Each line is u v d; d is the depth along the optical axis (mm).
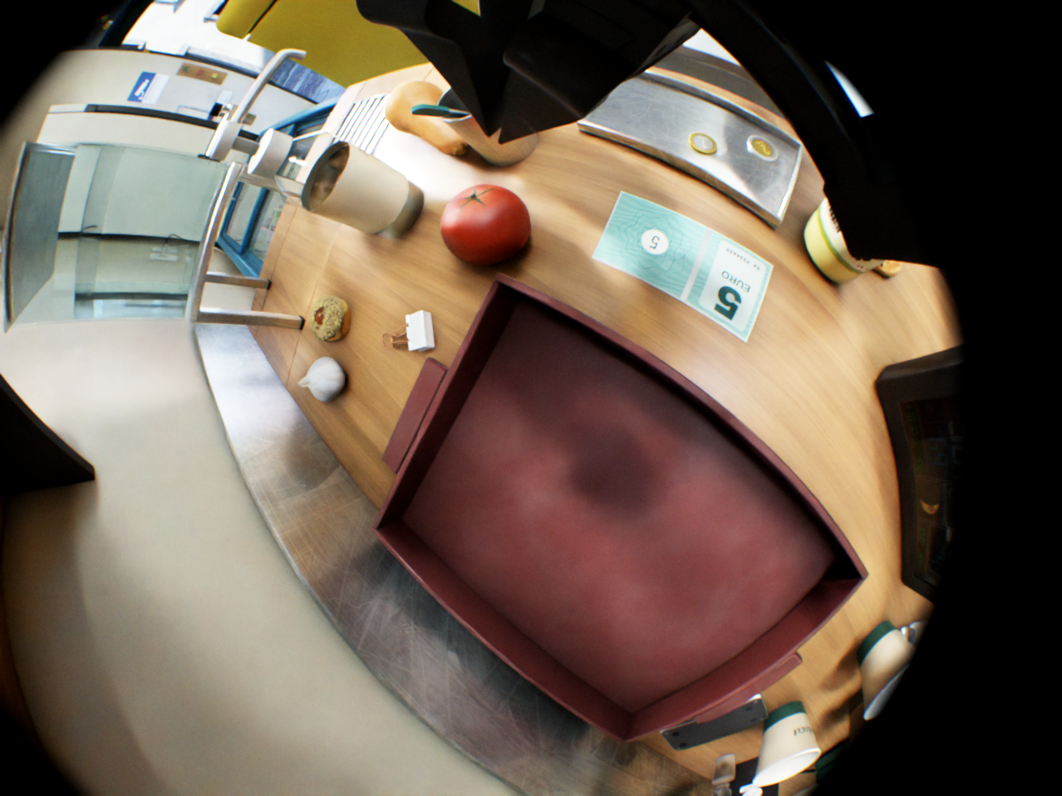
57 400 167
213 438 300
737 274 114
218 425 320
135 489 189
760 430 118
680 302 144
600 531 185
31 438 87
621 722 146
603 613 183
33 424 87
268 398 395
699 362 142
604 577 183
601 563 185
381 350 301
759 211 87
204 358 387
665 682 143
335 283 341
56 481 119
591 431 186
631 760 124
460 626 243
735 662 102
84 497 141
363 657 183
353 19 271
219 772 57
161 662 100
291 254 412
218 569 190
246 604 181
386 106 190
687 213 126
